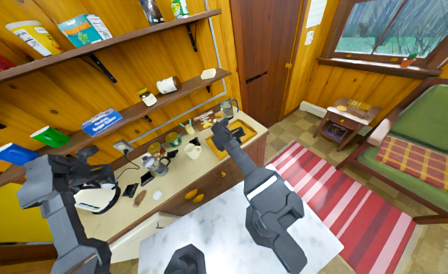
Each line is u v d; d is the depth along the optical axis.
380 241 0.906
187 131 0.974
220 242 0.524
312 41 1.371
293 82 1.647
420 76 0.970
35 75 0.466
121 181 0.807
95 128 0.549
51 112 0.550
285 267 0.426
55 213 0.240
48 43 0.395
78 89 0.562
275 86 1.471
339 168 1.315
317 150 1.589
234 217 0.582
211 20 0.714
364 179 1.235
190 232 0.572
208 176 0.738
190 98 0.941
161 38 0.637
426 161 0.869
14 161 0.476
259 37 0.966
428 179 0.794
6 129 0.497
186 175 0.741
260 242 0.491
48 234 1.050
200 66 0.839
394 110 1.083
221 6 0.699
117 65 0.596
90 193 0.600
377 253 0.868
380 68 1.142
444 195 0.733
